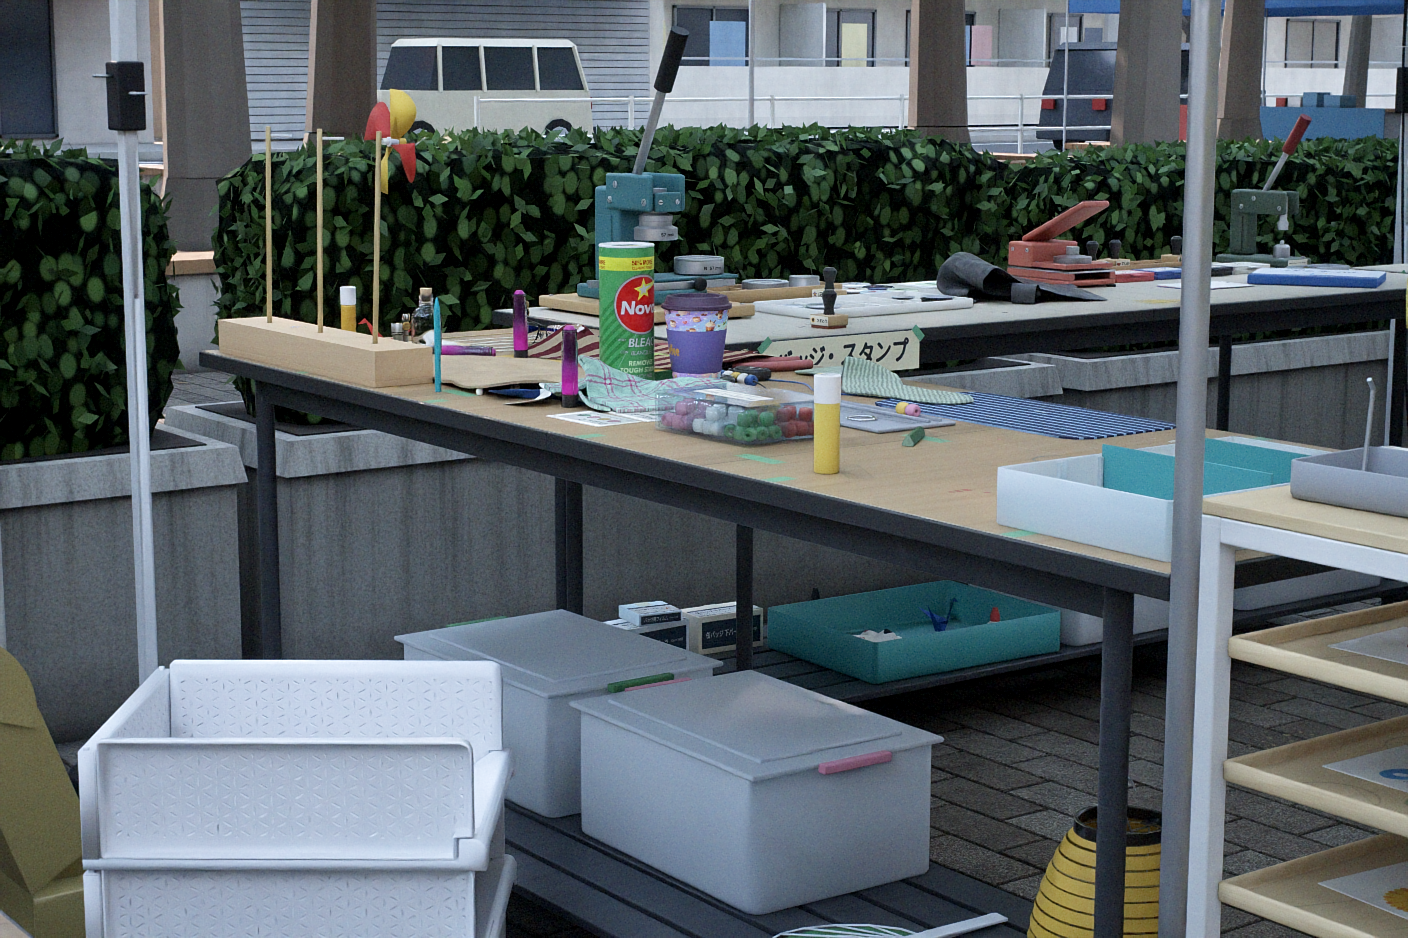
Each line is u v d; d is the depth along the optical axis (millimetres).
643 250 2778
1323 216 5595
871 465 2317
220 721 2749
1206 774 1821
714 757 2747
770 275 4651
